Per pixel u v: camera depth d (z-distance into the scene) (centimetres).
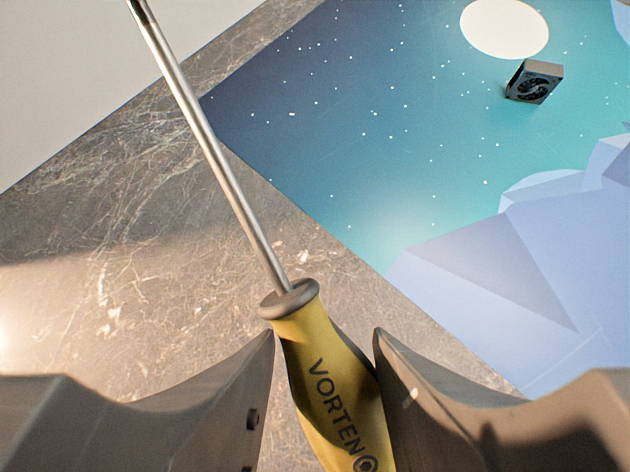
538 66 40.1
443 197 39.2
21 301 35.4
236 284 35.9
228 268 36.5
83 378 32.7
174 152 41.7
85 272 36.5
